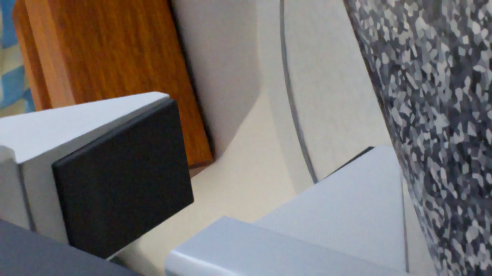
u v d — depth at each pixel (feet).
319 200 0.466
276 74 0.751
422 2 0.239
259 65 0.897
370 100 0.633
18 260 0.407
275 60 0.747
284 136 0.764
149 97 0.599
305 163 0.739
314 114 0.713
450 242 0.252
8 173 0.523
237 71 0.948
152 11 1.058
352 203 0.460
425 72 0.245
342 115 0.673
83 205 0.559
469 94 0.230
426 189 0.257
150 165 0.590
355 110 0.655
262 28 0.756
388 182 0.475
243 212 1.019
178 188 0.609
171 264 0.414
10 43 1.366
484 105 0.226
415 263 0.627
